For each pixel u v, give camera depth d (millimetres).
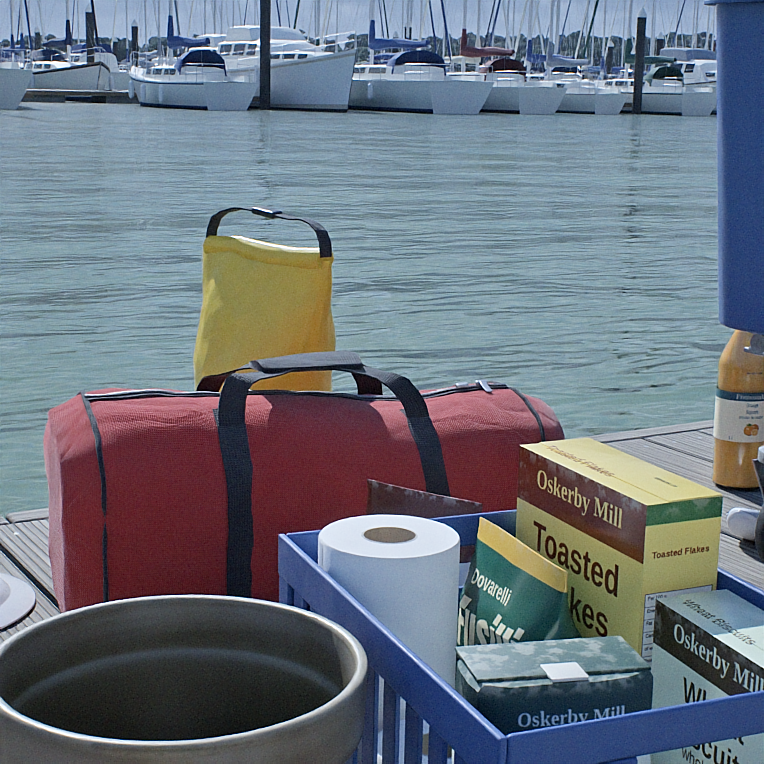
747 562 1812
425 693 906
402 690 942
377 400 1649
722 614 1031
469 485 1571
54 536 1613
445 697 878
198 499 1484
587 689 885
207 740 817
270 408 1556
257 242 1920
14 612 1565
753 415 2106
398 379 1606
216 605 1042
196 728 1044
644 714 850
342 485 1528
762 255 1598
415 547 1103
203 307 1954
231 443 1513
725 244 1643
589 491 1129
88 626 1016
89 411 1518
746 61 1574
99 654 1024
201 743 814
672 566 1079
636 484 1107
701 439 2444
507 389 1695
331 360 1605
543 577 1112
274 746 833
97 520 1461
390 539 1155
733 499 2095
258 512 1505
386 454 1550
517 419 1632
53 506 1611
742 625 1011
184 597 1044
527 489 1218
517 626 1121
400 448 1557
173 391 1581
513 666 901
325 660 997
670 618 1047
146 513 1470
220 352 1900
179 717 1043
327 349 1892
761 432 2116
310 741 851
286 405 1570
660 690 1066
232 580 1501
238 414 1533
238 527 1496
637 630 1080
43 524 1897
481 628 1160
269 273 1894
